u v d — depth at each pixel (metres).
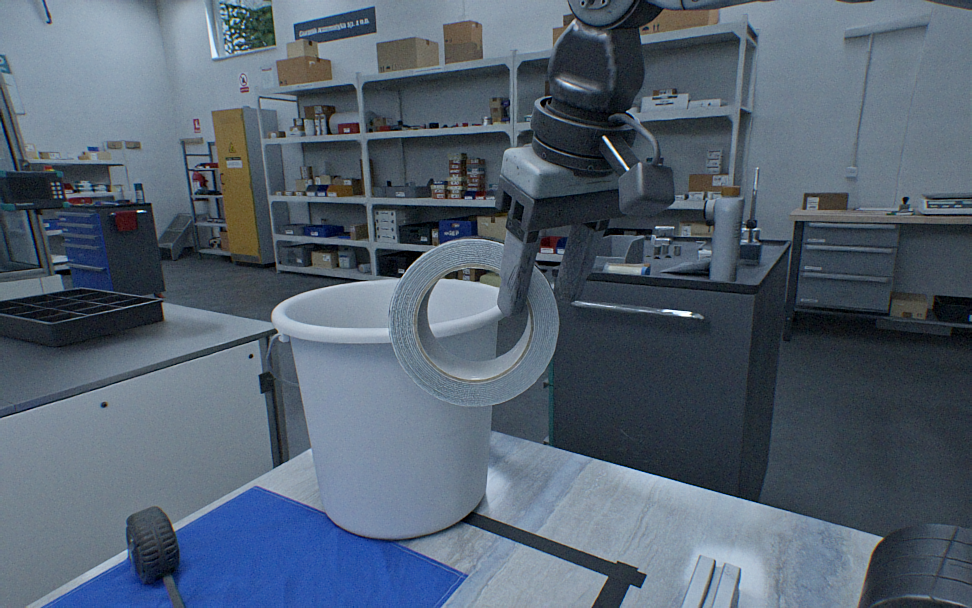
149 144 8.079
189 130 8.204
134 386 0.892
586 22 0.270
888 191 4.014
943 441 2.492
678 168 4.718
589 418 1.526
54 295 1.261
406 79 5.701
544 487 0.791
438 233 5.492
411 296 0.370
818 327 4.164
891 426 2.628
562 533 0.694
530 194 0.298
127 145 7.823
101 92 7.519
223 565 0.653
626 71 0.279
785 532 0.690
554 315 0.368
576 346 1.500
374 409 0.622
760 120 4.336
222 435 1.032
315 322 0.778
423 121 5.991
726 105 4.131
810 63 4.098
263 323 1.136
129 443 0.895
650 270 1.468
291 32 6.733
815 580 0.612
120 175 7.804
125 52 7.712
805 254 3.690
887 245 3.451
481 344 0.664
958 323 3.503
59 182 2.586
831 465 2.306
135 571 0.624
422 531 0.678
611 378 1.465
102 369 0.892
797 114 4.203
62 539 0.835
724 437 1.343
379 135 5.582
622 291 1.399
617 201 0.334
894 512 2.004
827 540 0.675
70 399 0.820
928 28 3.663
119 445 0.883
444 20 5.605
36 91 6.978
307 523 0.723
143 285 5.155
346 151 6.670
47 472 0.808
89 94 7.411
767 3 4.161
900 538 0.257
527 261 0.332
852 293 3.598
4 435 0.765
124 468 0.893
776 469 2.284
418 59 5.322
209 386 1.000
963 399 2.911
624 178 0.266
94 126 7.488
